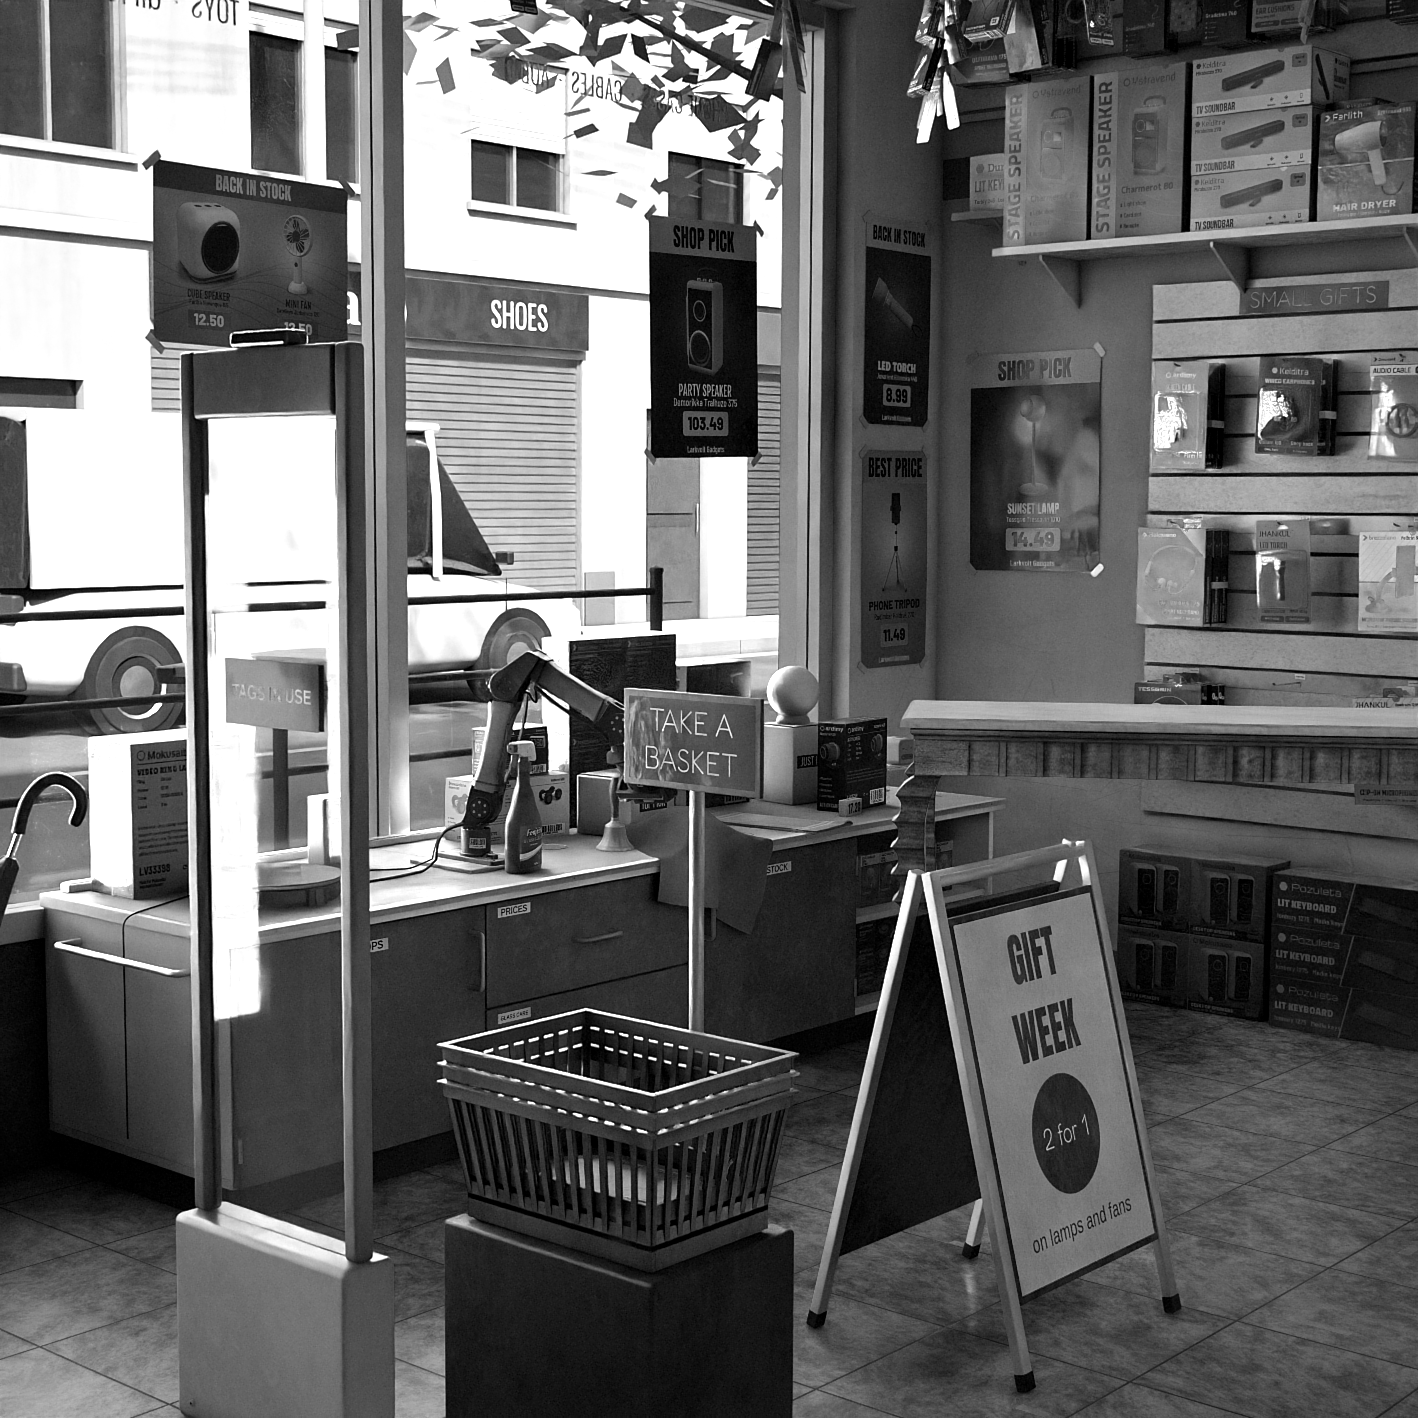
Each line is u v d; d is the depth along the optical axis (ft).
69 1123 14.232
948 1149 12.204
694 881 10.566
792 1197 13.924
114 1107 13.889
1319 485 18.457
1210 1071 17.045
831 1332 11.674
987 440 20.610
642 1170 10.554
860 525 20.145
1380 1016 17.872
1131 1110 11.987
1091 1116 11.695
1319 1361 11.313
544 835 16.652
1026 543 20.405
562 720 17.052
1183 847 19.592
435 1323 11.773
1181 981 19.106
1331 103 17.728
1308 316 18.414
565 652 16.979
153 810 14.062
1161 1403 10.778
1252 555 18.897
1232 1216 13.597
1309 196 17.648
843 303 19.915
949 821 19.213
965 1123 12.256
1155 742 14.774
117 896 14.111
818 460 19.976
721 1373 9.947
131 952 13.650
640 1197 10.146
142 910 13.591
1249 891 18.638
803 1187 14.127
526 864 15.015
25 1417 10.549
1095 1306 12.069
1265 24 17.992
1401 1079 16.837
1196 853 19.214
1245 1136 15.308
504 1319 10.170
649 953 15.692
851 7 19.612
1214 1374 11.138
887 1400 10.797
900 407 20.454
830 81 19.698
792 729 18.342
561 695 15.150
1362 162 17.341
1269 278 18.616
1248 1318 11.903
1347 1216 13.608
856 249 19.824
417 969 14.047
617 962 15.447
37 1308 11.962
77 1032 14.099
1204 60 18.146
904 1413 10.645
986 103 20.297
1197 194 18.286
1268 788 19.001
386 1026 13.885
